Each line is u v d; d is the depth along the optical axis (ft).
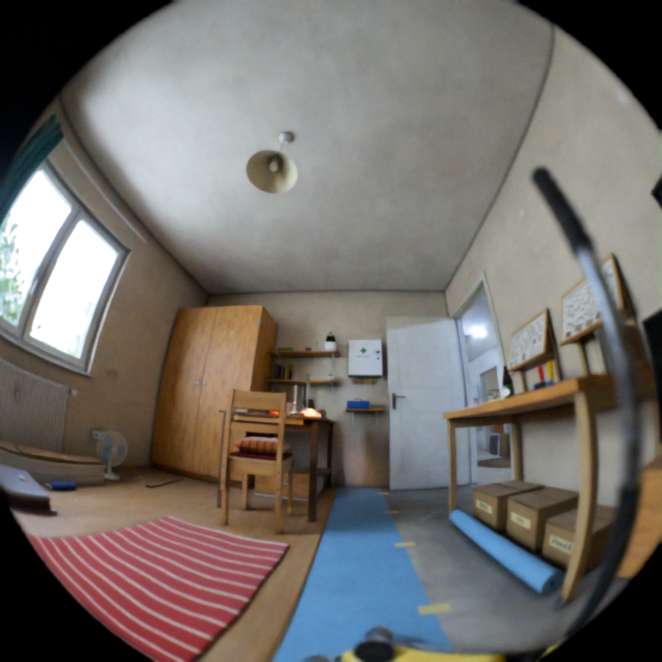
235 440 7.302
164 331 8.506
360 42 2.697
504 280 6.074
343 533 4.188
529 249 4.841
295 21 2.186
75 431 4.206
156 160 4.742
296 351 9.656
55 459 2.677
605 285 0.771
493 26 1.667
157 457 7.093
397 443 8.214
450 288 10.288
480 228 7.192
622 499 0.477
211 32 2.011
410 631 1.363
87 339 5.110
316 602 1.955
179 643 0.677
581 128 2.254
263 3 1.612
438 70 3.086
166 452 7.166
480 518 4.017
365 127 4.556
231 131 4.459
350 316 10.813
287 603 1.858
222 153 4.990
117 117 3.102
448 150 4.889
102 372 5.505
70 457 3.279
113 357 5.983
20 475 1.243
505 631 0.946
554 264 4.046
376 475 8.406
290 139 4.788
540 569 1.570
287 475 6.609
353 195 6.455
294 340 10.541
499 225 6.035
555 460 3.743
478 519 4.081
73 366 4.598
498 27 1.638
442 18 1.886
